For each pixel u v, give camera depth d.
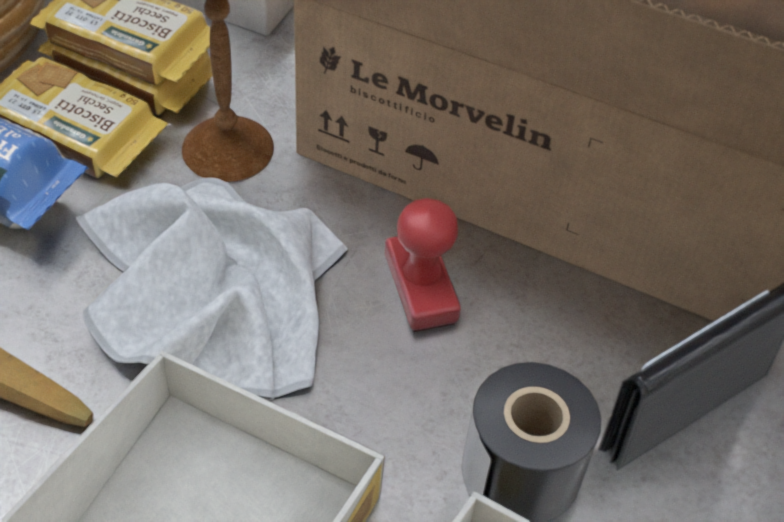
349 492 0.608
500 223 0.706
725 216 0.612
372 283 0.695
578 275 0.693
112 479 0.617
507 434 0.566
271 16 0.823
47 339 0.677
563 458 0.557
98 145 0.736
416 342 0.668
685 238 0.637
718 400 0.629
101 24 0.768
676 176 0.610
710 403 0.625
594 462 0.618
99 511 0.606
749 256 0.622
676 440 0.624
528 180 0.668
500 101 0.637
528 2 0.545
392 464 0.621
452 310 0.660
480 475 0.580
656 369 0.566
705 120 0.563
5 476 0.624
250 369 0.644
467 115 0.658
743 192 0.595
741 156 0.580
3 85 0.790
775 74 0.500
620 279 0.686
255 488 0.612
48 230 0.727
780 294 0.591
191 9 0.775
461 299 0.685
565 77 0.593
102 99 0.761
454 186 0.704
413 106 0.675
